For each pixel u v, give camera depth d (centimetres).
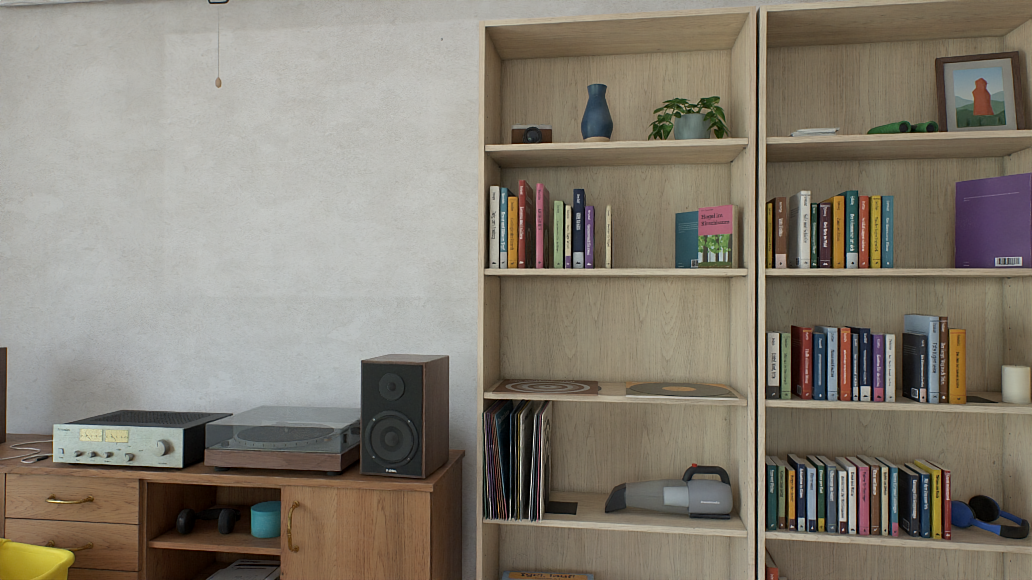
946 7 197.7
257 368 259.3
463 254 248.2
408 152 251.3
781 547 228.9
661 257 234.9
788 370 202.1
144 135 266.4
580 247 211.4
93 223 269.3
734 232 206.9
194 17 263.6
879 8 198.3
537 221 212.3
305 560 203.2
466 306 247.9
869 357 199.1
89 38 269.9
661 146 205.1
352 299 254.1
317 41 256.5
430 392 205.1
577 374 238.7
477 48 247.8
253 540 214.5
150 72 266.1
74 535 213.9
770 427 229.5
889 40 223.5
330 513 202.2
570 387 220.3
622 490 215.4
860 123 226.0
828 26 211.7
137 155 266.7
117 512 211.9
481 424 211.8
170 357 264.4
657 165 235.2
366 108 253.7
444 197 249.3
